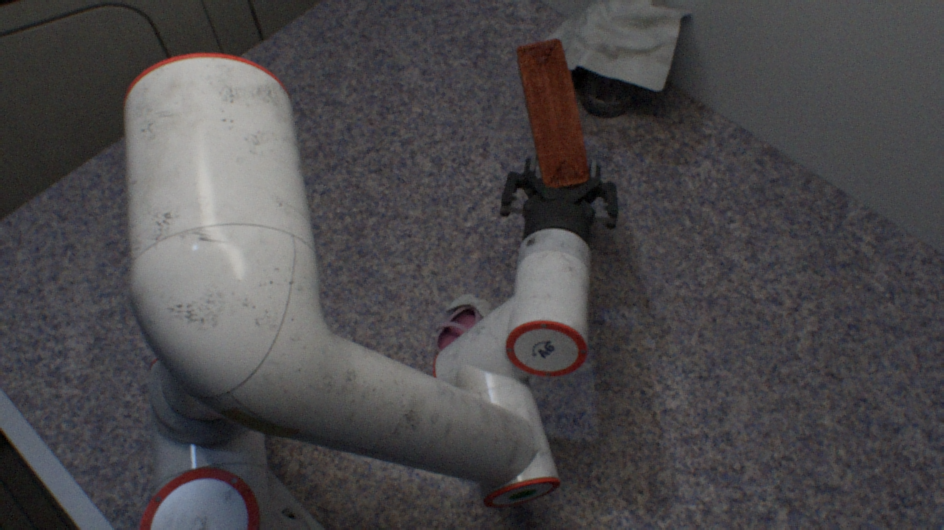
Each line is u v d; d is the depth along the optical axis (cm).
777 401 105.1
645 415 104.2
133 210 48.0
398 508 98.2
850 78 107.4
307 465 101.0
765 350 108.7
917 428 103.1
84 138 169.8
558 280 76.8
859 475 100.1
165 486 77.6
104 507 98.4
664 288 113.6
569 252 80.2
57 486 100.0
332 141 127.3
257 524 75.8
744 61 118.7
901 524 97.0
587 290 79.1
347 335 110.1
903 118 105.7
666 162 125.0
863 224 119.0
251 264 44.9
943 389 105.8
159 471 80.3
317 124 129.1
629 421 103.8
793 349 108.8
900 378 106.6
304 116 129.9
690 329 110.4
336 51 137.2
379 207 120.8
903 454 101.4
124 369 107.7
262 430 48.4
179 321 44.1
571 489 99.3
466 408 64.9
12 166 167.4
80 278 114.8
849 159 116.9
